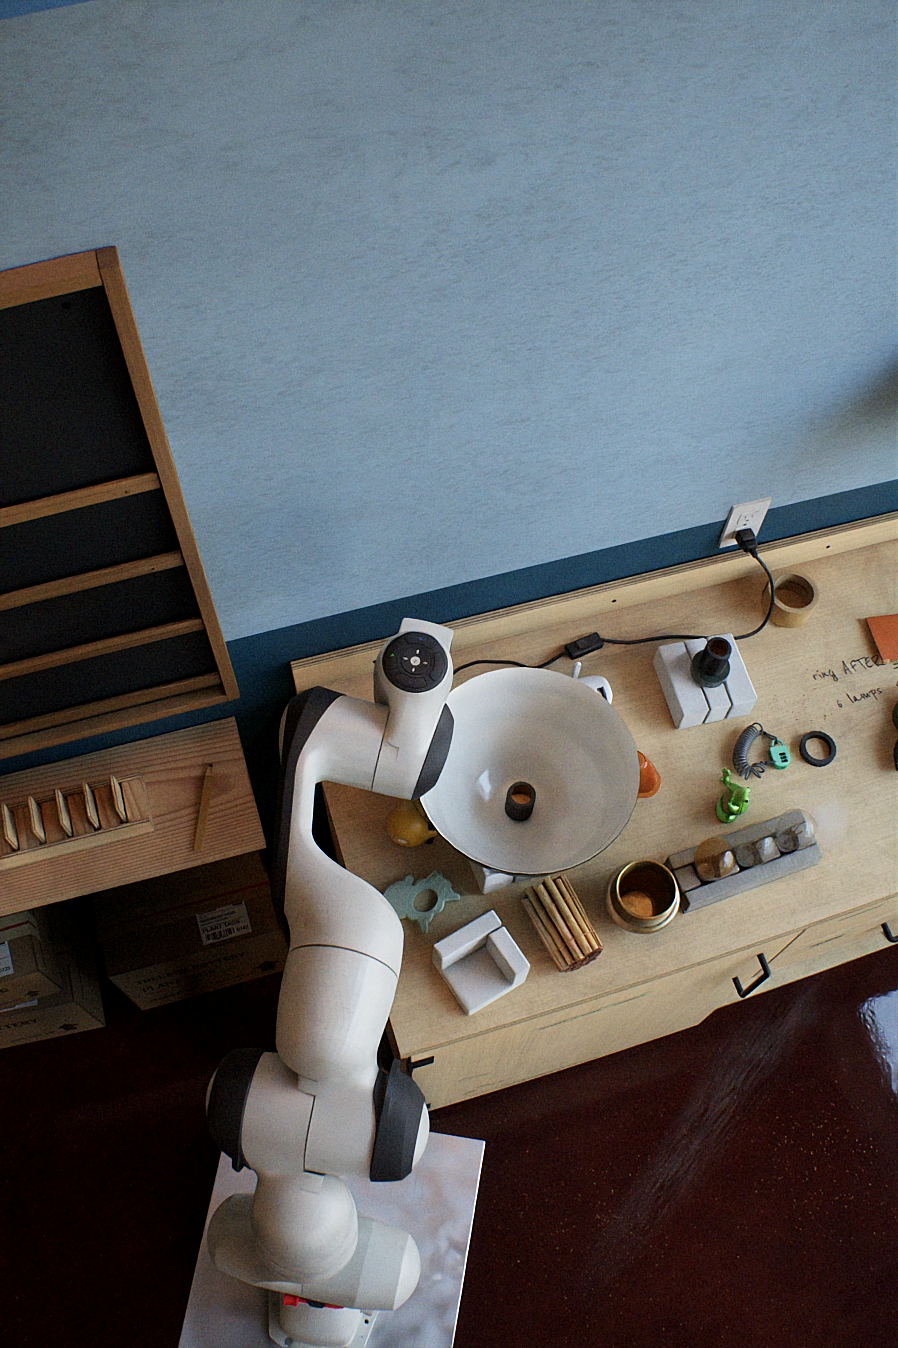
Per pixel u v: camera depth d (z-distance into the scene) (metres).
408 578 1.674
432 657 1.194
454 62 0.957
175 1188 2.251
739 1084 2.380
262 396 1.257
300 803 1.156
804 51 1.043
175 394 1.213
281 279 1.120
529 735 1.661
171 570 1.459
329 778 1.224
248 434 1.304
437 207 1.098
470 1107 2.352
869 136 1.166
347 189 1.047
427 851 1.696
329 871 1.102
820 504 1.850
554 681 1.600
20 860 1.708
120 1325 2.109
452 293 1.207
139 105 0.902
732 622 1.904
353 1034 1.009
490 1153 2.305
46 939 2.195
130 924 2.210
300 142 0.985
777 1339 2.115
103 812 1.736
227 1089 1.037
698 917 1.651
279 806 1.157
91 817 1.686
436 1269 1.553
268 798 2.199
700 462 1.637
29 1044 2.389
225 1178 1.610
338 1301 1.222
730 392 1.509
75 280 1.000
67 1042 2.395
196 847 1.745
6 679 1.554
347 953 1.041
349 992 1.022
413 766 1.199
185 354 1.167
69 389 1.138
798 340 1.451
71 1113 2.319
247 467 1.354
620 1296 2.161
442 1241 1.573
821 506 1.857
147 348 1.143
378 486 1.464
